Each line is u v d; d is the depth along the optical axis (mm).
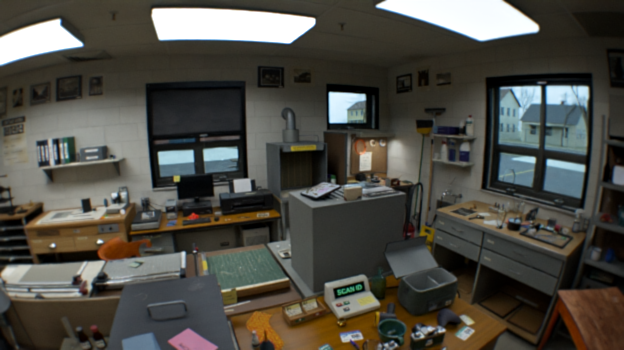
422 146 3591
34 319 772
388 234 1516
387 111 4263
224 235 3425
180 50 2776
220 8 1738
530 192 2477
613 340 725
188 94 3112
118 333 636
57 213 2442
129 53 2576
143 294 850
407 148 3961
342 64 3822
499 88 2716
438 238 2680
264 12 1869
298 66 3569
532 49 2090
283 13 1926
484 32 1913
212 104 3252
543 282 1643
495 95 2754
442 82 3223
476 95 2803
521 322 1908
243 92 3357
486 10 1486
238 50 3025
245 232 3267
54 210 2535
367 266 1494
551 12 1367
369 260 1492
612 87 1418
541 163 2340
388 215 1492
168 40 2370
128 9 1524
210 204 3148
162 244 2617
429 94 3453
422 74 3511
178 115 3106
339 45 2944
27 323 751
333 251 1383
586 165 1772
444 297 1156
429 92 3448
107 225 2357
